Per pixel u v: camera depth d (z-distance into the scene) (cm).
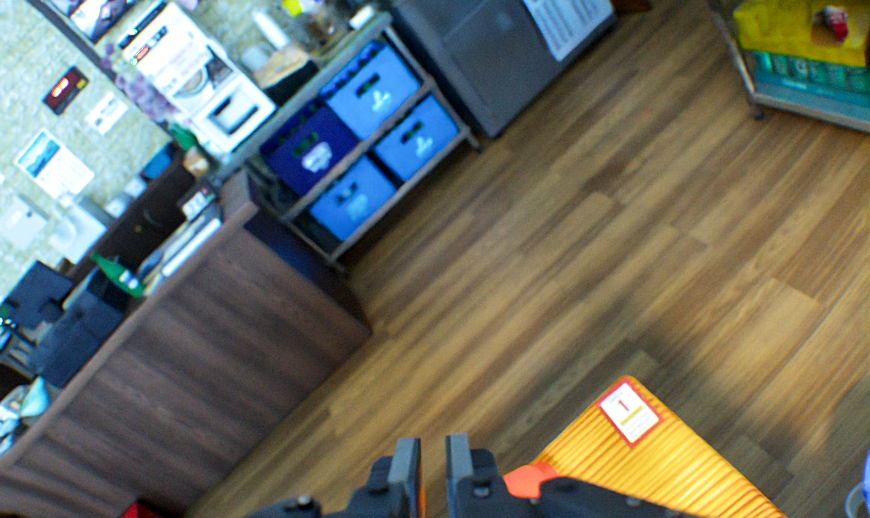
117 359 183.0
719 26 145.7
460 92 245.2
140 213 307.6
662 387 128.0
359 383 203.3
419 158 255.1
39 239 321.3
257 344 200.7
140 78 216.4
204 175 238.6
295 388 213.7
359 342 216.8
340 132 237.2
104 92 307.6
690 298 139.2
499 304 183.3
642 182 179.5
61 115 302.5
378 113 240.1
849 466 90.6
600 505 10.5
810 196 134.7
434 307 205.3
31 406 176.2
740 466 104.7
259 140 224.0
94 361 177.8
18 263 320.5
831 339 108.4
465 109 259.2
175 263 179.3
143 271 203.1
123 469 198.7
